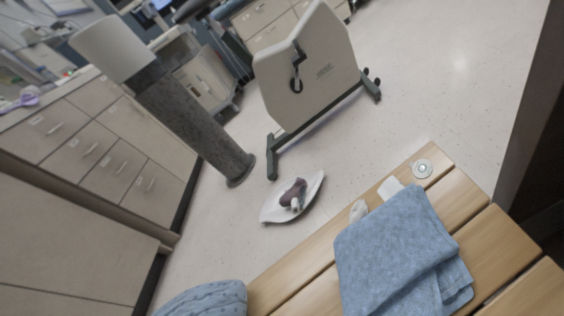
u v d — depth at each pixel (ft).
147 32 7.905
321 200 3.609
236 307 1.098
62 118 3.601
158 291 4.053
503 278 0.829
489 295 0.824
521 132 0.917
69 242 3.139
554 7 0.618
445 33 5.066
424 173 1.253
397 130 3.813
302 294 1.148
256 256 3.500
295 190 3.809
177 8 7.917
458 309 0.833
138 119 5.004
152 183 4.640
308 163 4.383
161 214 4.528
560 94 0.700
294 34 3.728
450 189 1.135
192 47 7.390
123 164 4.144
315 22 3.732
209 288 1.082
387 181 1.325
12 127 3.000
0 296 2.427
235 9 6.919
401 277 0.871
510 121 2.940
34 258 2.772
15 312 2.473
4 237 2.623
